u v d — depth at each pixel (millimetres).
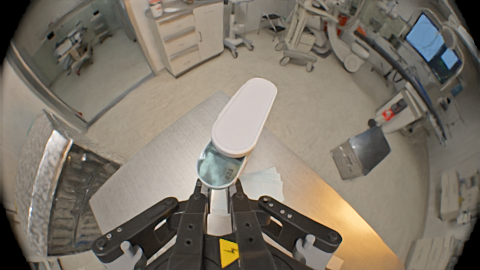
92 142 688
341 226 303
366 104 1931
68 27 1234
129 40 2305
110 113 1374
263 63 2015
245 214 65
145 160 345
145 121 1375
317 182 364
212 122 422
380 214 1074
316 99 1774
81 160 416
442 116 1305
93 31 2086
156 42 1292
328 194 348
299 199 339
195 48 1525
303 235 57
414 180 1304
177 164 353
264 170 362
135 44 2188
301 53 1812
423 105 1125
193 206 73
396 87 2382
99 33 2311
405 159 1490
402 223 973
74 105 1366
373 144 1118
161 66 1681
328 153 1405
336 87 1988
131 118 1374
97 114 1343
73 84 1595
